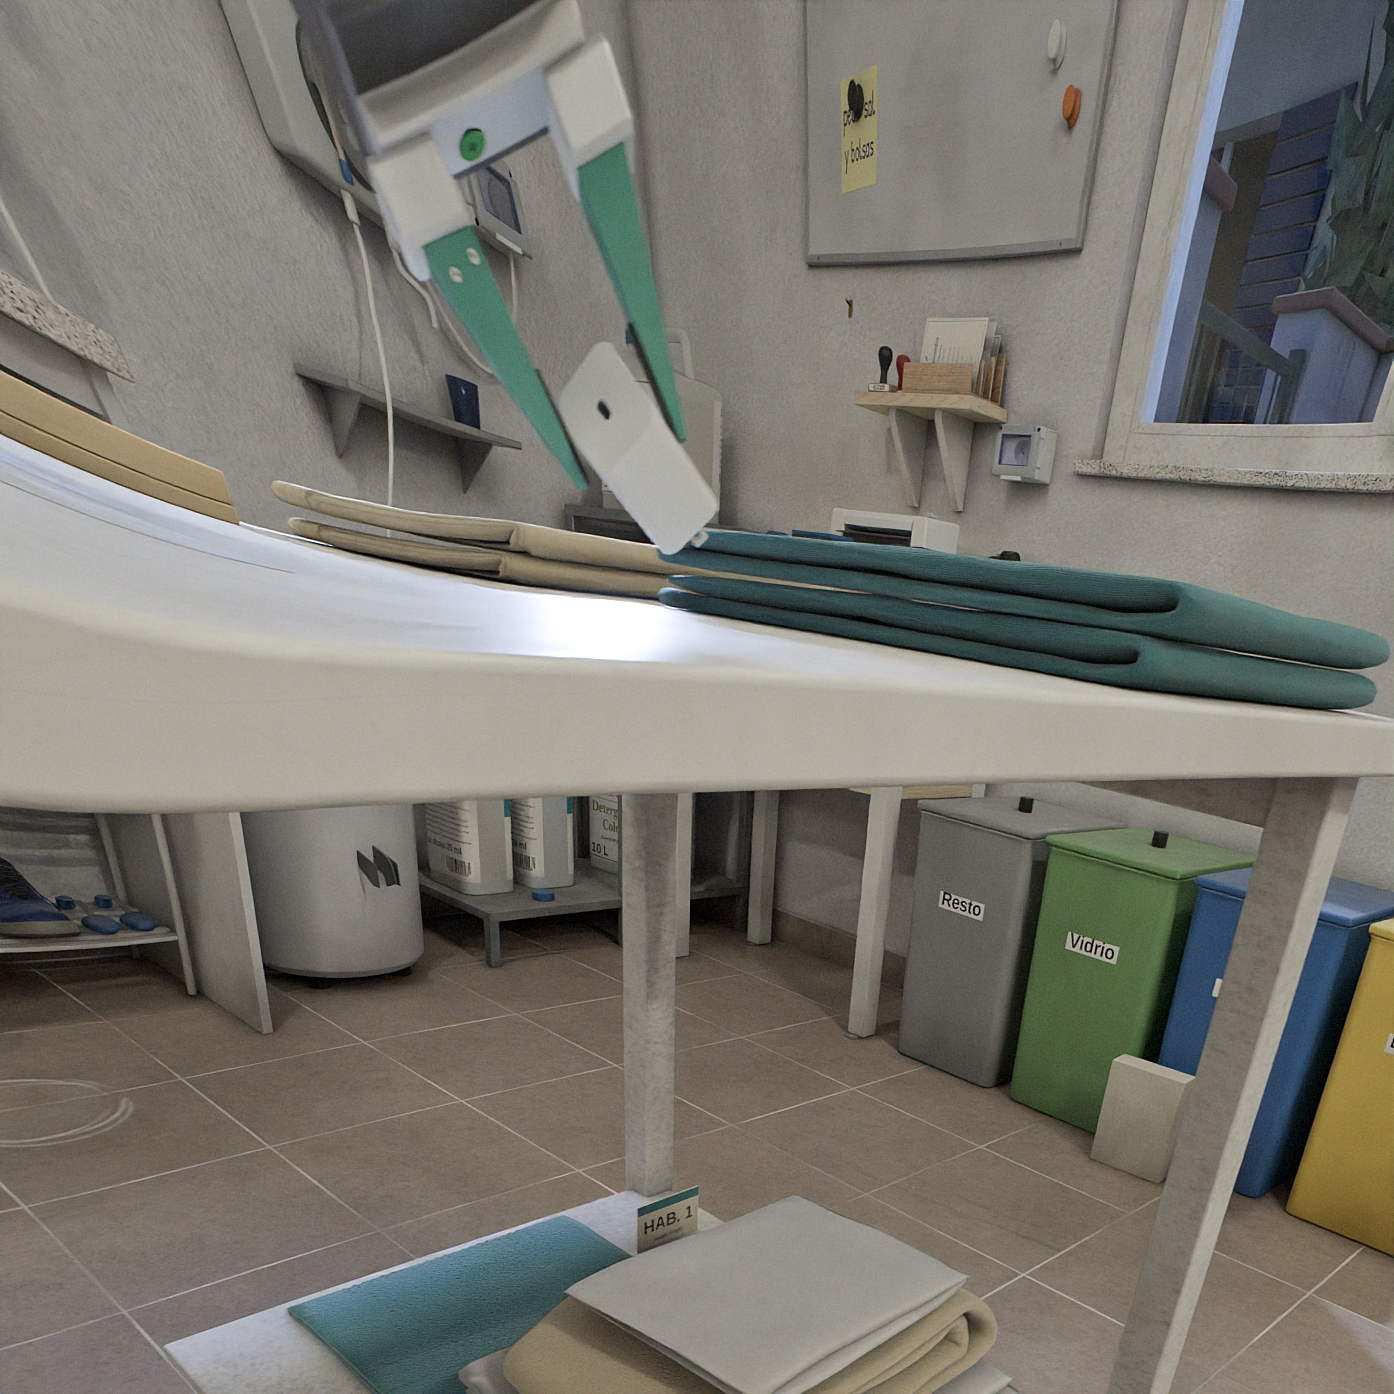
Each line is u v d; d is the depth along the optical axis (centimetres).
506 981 246.9
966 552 232.8
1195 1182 84.0
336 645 21.3
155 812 20.2
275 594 29.4
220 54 210.4
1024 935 216.9
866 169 221.8
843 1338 77.3
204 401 212.8
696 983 263.9
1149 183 196.2
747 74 234.0
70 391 160.6
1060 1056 216.6
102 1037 195.4
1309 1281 177.8
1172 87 193.2
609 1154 182.9
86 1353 124.2
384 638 23.4
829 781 32.4
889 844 227.9
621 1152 184.1
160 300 208.0
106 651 18.8
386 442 232.0
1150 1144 200.0
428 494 240.4
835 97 222.8
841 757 32.4
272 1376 94.8
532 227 241.3
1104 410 207.8
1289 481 189.3
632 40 248.5
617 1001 245.7
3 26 198.1
